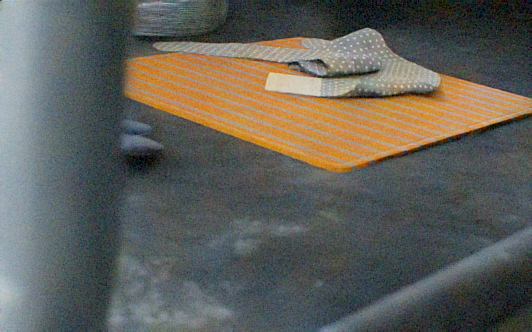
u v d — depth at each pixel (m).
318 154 0.681
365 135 0.737
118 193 0.182
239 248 0.523
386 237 0.561
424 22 1.253
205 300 0.462
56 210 0.173
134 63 0.864
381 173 0.668
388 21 1.230
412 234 0.570
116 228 0.184
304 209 0.588
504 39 1.204
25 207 0.173
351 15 1.240
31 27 0.163
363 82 0.831
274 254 0.521
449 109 0.839
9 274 0.178
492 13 1.388
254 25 1.106
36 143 0.169
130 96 0.769
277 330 0.443
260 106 0.780
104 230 0.180
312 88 0.844
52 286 0.178
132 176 0.607
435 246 0.557
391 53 0.995
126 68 0.174
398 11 1.311
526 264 0.356
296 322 0.452
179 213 0.560
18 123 0.169
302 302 0.472
